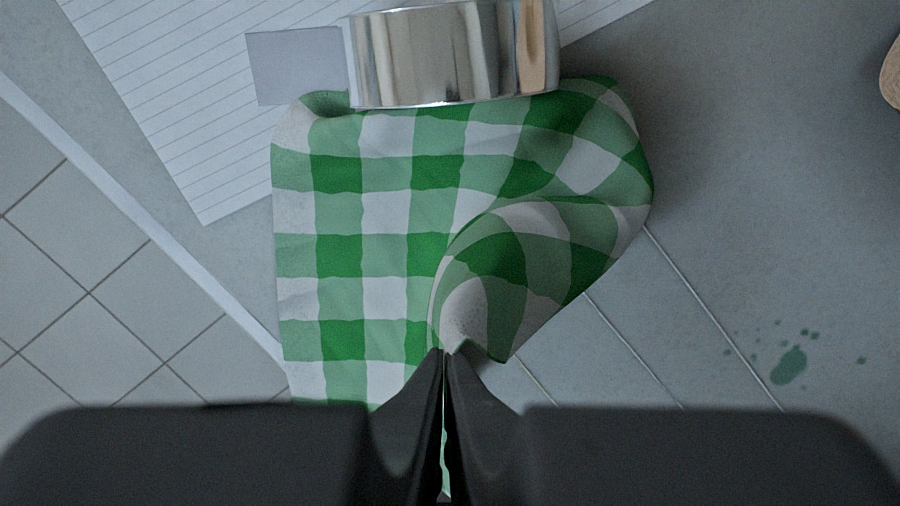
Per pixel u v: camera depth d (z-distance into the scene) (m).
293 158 0.288
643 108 0.293
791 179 0.302
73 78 0.292
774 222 0.309
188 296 1.292
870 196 0.304
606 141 0.247
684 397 0.337
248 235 0.313
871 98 0.291
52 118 0.298
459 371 0.125
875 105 0.292
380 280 0.318
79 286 1.288
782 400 0.337
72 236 1.257
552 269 0.199
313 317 0.325
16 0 0.284
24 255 1.270
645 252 0.314
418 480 0.076
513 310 0.179
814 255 0.313
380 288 0.319
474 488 0.074
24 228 1.254
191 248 0.316
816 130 0.296
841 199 0.305
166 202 0.309
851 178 0.302
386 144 0.275
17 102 0.326
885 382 0.333
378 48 0.214
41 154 1.211
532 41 0.216
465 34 0.206
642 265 0.316
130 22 0.284
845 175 0.302
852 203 0.305
